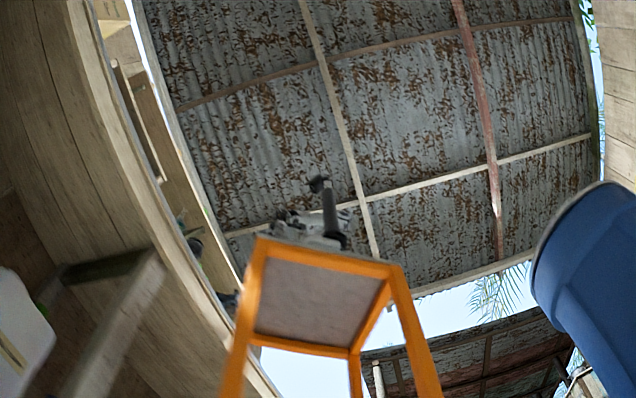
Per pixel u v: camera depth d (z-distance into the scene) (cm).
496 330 315.5
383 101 238.5
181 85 237.0
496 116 239.0
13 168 79.5
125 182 73.7
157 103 148.5
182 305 98.2
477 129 244.5
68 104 72.5
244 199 267.2
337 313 97.3
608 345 61.4
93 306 100.9
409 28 219.9
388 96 238.6
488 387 376.0
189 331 103.1
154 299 97.8
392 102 239.0
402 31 222.0
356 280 92.2
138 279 70.4
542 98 230.6
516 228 270.8
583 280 80.6
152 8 217.0
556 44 215.0
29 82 69.1
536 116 236.6
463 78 230.2
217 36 225.3
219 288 191.6
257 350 250.1
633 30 131.6
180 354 108.7
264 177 261.4
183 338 104.9
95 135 76.3
